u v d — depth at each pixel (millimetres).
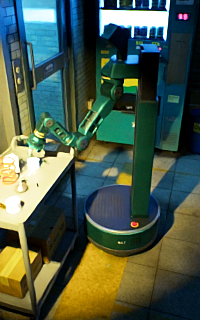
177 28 2702
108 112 1804
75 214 2073
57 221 1980
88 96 3406
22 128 2151
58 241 2054
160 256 2150
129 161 3230
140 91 1704
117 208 2196
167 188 2823
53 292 1913
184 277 2001
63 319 1762
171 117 3099
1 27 1747
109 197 2301
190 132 3301
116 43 1608
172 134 3182
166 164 3175
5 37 1796
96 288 1934
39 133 1617
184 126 3809
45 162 1817
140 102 1716
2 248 2029
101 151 3414
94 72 3485
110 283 1964
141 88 1693
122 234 2009
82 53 3044
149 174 1947
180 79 2899
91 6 3095
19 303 1709
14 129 2033
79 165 3169
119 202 2251
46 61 2426
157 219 2112
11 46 1887
